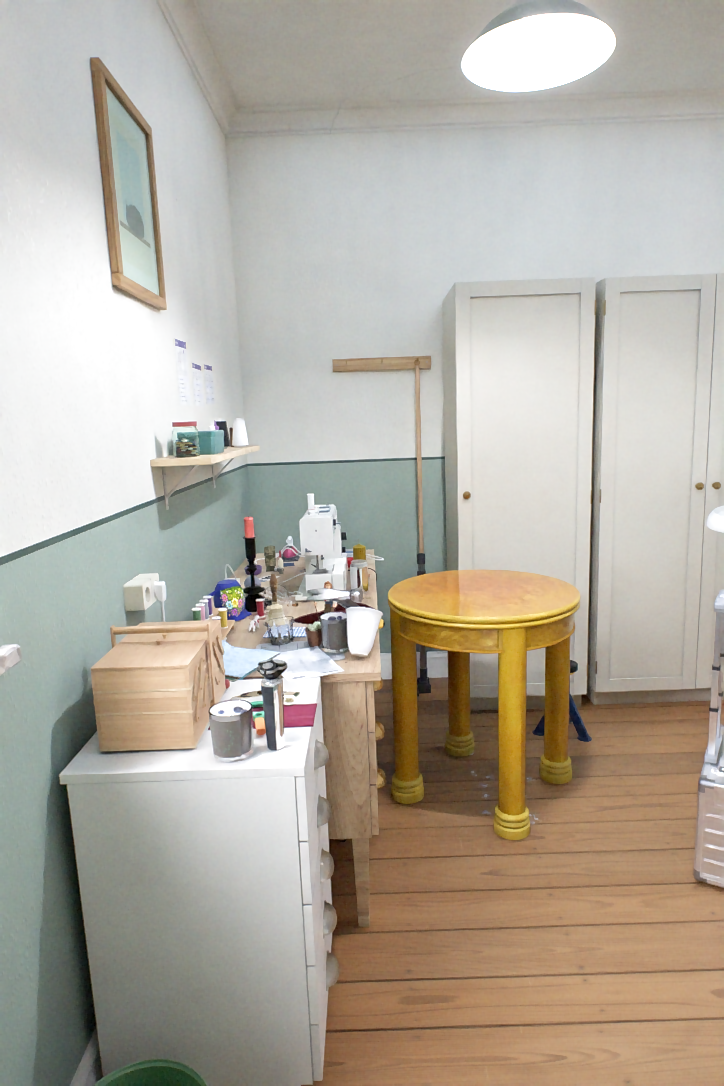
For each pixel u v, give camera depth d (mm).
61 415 1391
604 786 2568
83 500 1483
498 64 1686
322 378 3430
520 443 3002
